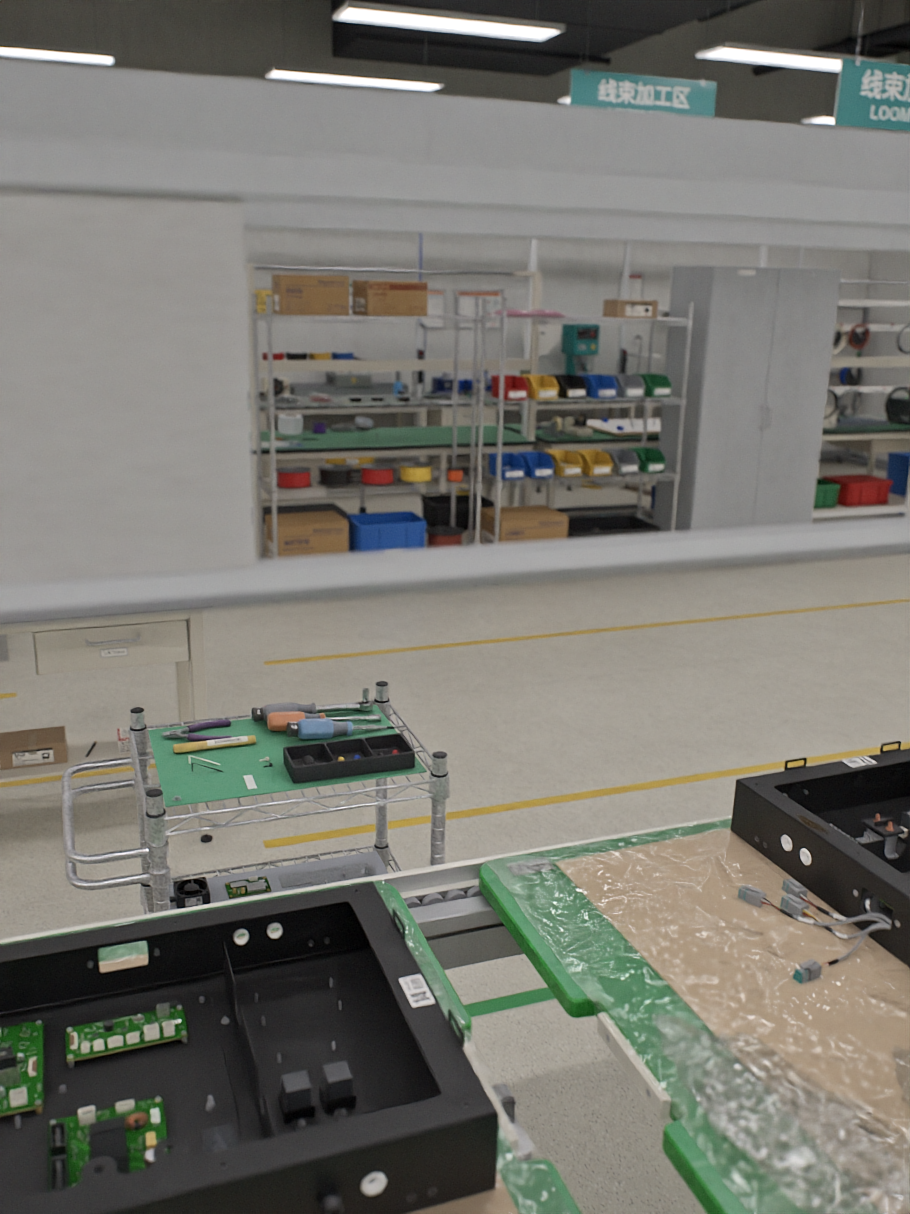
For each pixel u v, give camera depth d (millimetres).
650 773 3883
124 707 4367
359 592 762
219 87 871
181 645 3144
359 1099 1218
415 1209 1072
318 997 1389
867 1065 1292
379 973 1439
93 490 689
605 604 5903
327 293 5532
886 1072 1281
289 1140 1031
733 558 864
